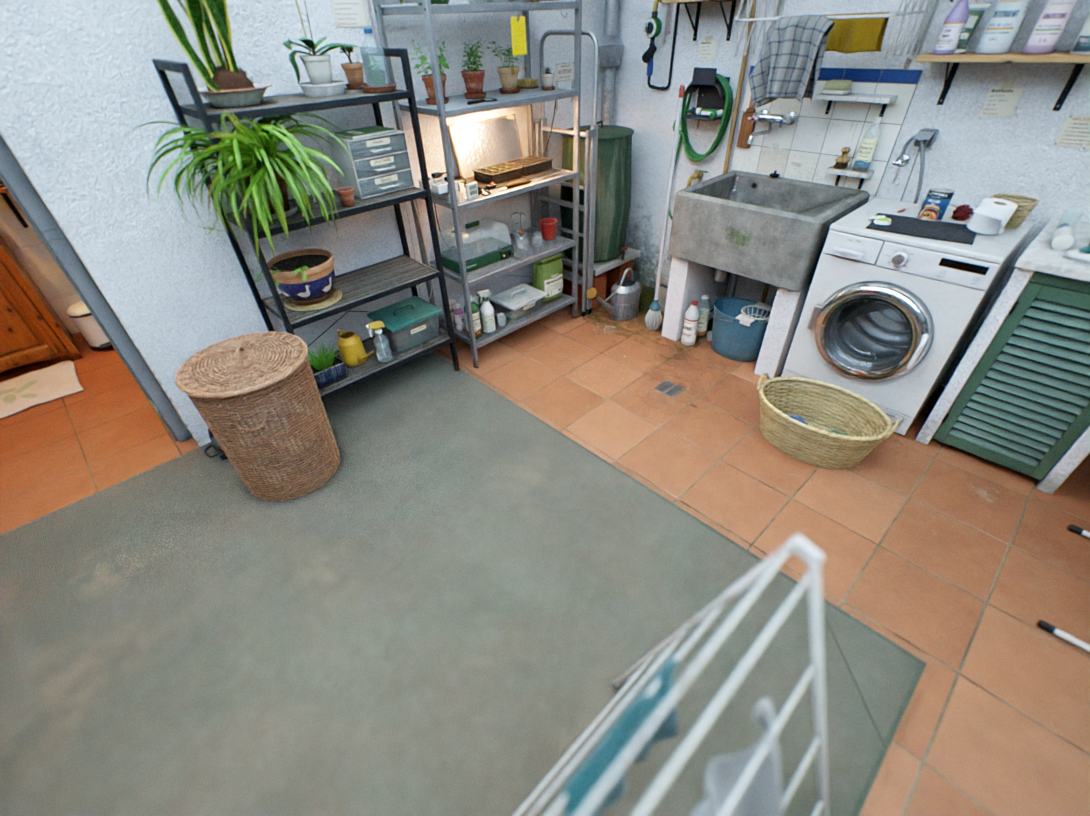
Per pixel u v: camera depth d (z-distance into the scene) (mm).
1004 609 1682
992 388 2044
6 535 2051
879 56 2243
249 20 1901
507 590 1780
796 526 1967
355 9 2113
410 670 1573
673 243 2731
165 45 1778
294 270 2157
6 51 1554
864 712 1446
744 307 2807
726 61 2683
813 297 2343
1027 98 1993
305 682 1556
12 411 2700
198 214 2045
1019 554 1844
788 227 2269
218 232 2119
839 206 2303
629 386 2734
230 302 2265
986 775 1330
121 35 1698
